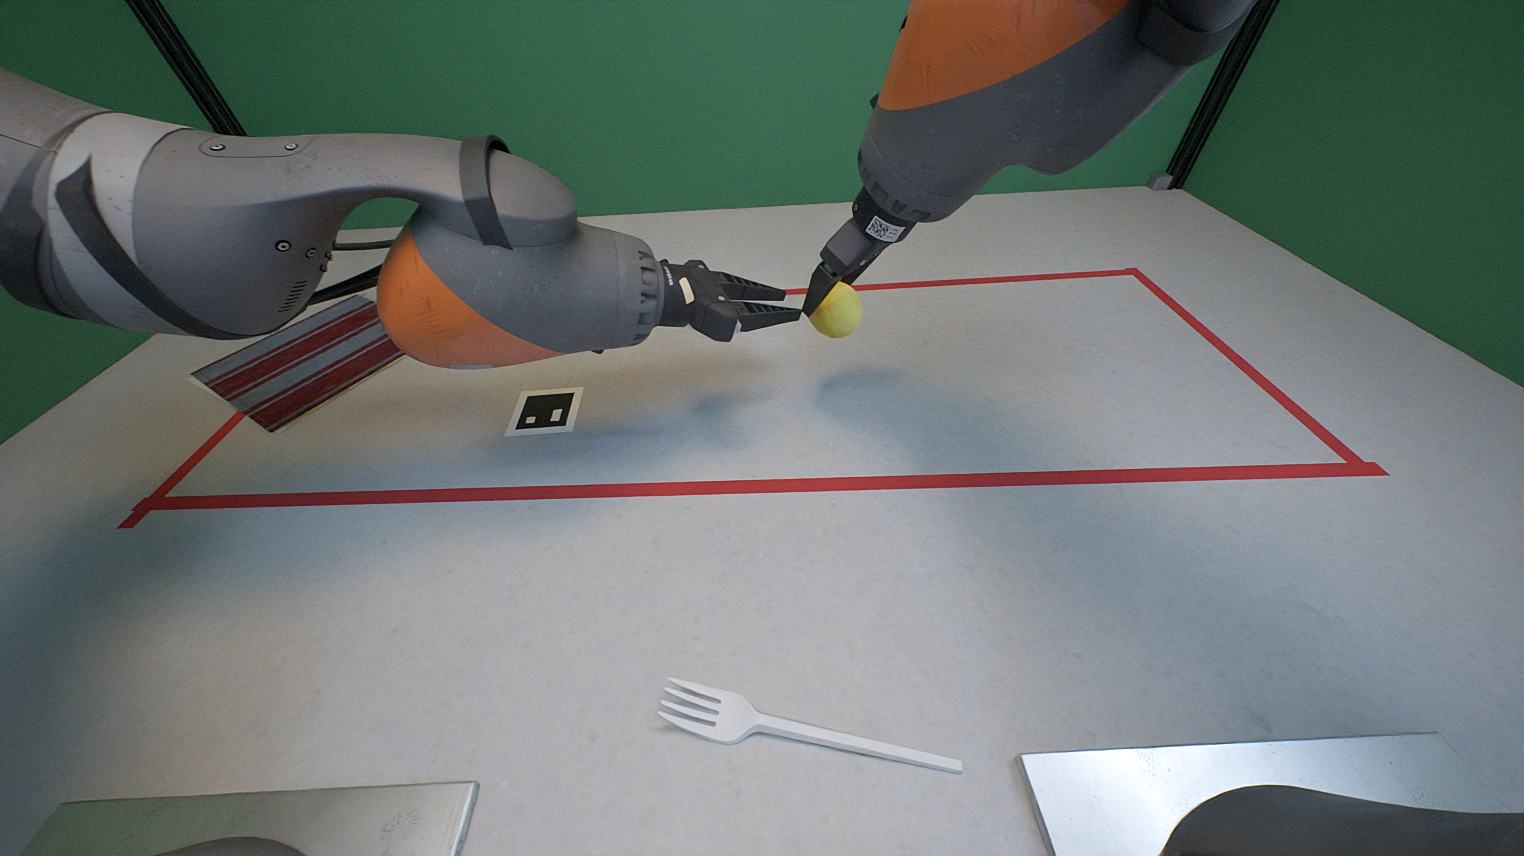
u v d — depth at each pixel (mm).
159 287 302
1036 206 1034
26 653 449
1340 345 678
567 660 425
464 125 965
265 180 304
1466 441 553
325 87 916
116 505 567
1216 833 300
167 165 295
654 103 951
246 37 863
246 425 654
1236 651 409
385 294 362
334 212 330
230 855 306
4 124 271
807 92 947
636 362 715
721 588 466
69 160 278
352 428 642
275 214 309
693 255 942
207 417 668
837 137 1001
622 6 852
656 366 707
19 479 602
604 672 417
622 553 497
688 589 467
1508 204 612
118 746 393
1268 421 586
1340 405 599
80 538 536
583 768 370
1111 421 596
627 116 964
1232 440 568
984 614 439
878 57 913
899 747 364
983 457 565
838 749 372
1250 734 368
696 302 463
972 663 411
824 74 928
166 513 556
